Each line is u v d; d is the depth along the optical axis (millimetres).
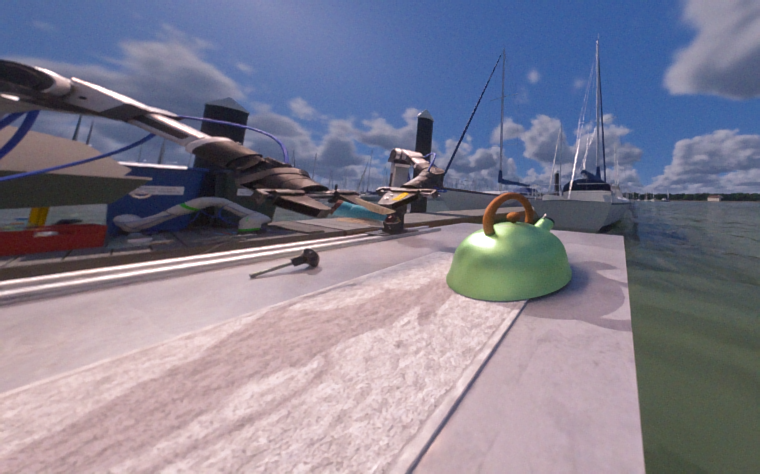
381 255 505
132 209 1922
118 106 301
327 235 2198
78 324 224
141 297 285
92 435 119
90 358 178
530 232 366
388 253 523
